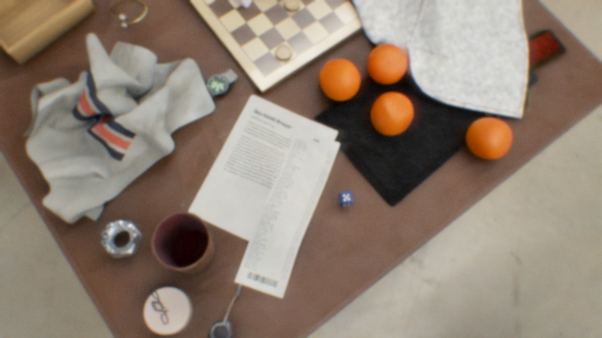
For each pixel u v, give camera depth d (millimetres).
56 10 817
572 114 793
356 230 727
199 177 744
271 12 819
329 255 715
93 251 707
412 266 1430
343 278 706
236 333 679
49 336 1345
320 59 810
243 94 787
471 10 812
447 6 789
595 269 1442
